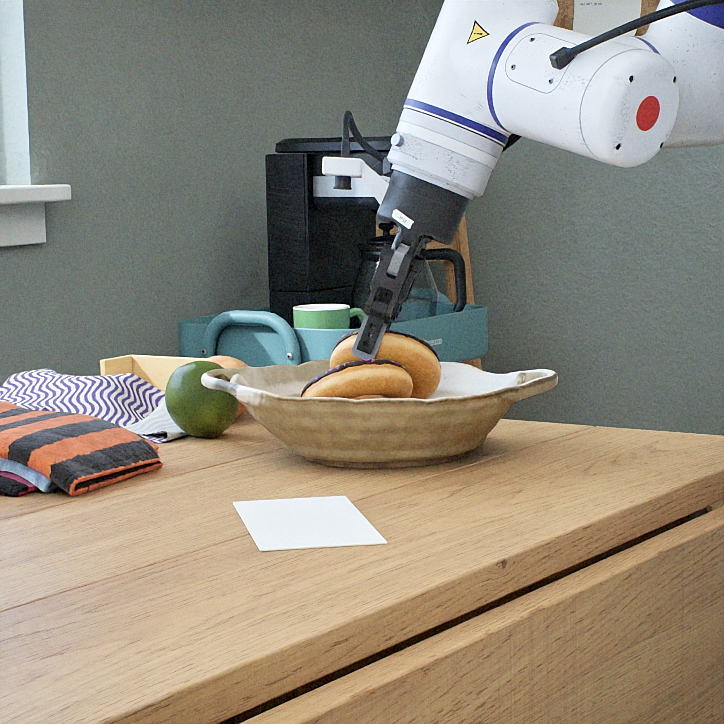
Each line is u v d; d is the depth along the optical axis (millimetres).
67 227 2612
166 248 2797
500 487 1491
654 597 1379
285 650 1033
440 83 1634
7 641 1056
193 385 1749
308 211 2754
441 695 1121
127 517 1401
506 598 1321
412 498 1453
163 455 1679
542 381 1622
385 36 3276
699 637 1454
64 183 2602
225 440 1757
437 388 1750
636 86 1517
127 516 1405
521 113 1582
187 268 2841
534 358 3418
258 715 1006
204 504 1446
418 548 1274
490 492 1471
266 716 1004
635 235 3277
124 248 2716
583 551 1342
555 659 1247
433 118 1635
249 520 1372
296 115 3062
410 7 3341
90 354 2665
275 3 2998
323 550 1274
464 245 3360
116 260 2703
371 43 3240
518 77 1575
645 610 1366
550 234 3371
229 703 992
